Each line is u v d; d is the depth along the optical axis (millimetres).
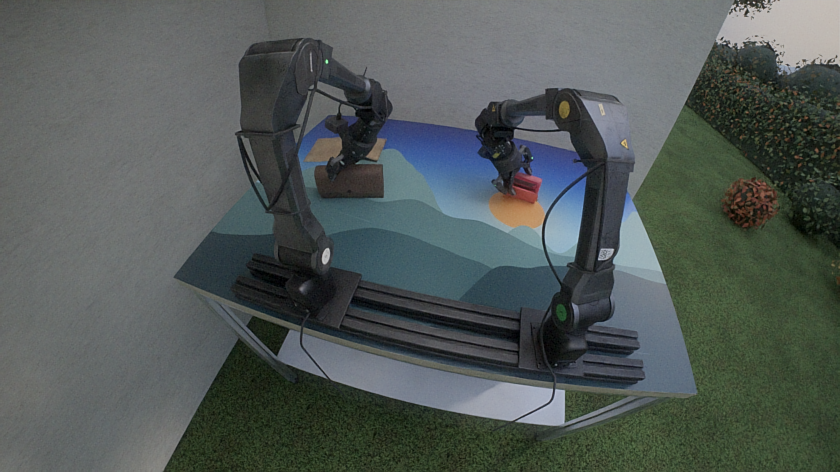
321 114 1348
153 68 638
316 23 1001
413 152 994
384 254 674
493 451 1109
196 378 1098
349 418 1193
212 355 1203
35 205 420
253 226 721
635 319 565
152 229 804
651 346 516
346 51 1077
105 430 632
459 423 1201
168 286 912
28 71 336
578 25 776
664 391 445
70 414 522
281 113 278
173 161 831
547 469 1038
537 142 1161
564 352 399
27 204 402
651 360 494
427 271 646
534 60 920
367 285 566
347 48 1066
